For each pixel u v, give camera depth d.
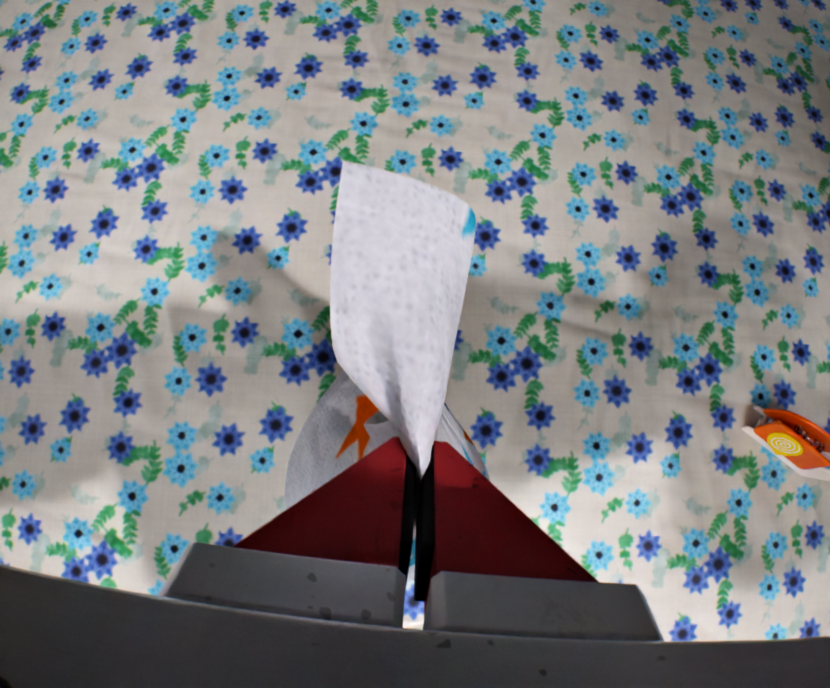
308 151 0.448
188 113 0.448
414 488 0.092
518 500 0.402
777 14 0.530
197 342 0.408
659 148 0.475
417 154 0.455
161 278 0.417
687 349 0.436
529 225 0.448
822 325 0.452
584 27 0.499
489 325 0.428
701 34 0.511
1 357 0.394
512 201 0.452
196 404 0.399
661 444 0.418
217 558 0.065
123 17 0.466
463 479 0.094
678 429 0.422
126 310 0.409
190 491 0.386
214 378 0.404
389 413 0.101
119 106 0.446
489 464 0.406
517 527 0.083
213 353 0.408
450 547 0.076
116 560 0.371
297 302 0.421
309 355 0.413
